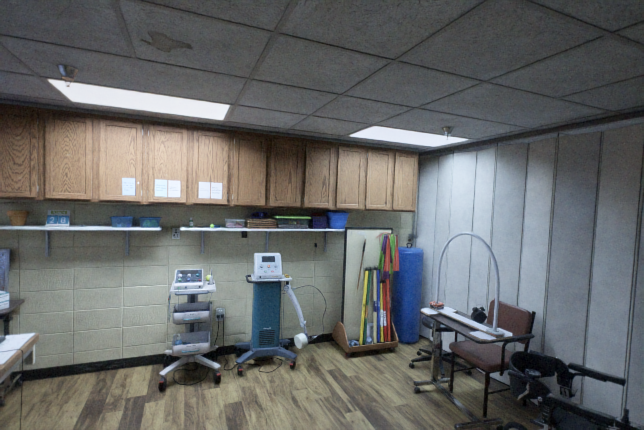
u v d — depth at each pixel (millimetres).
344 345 3839
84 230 3191
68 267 3160
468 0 1172
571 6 1182
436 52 1576
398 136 3518
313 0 1207
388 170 4048
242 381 3224
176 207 3483
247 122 3162
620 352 2436
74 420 2577
